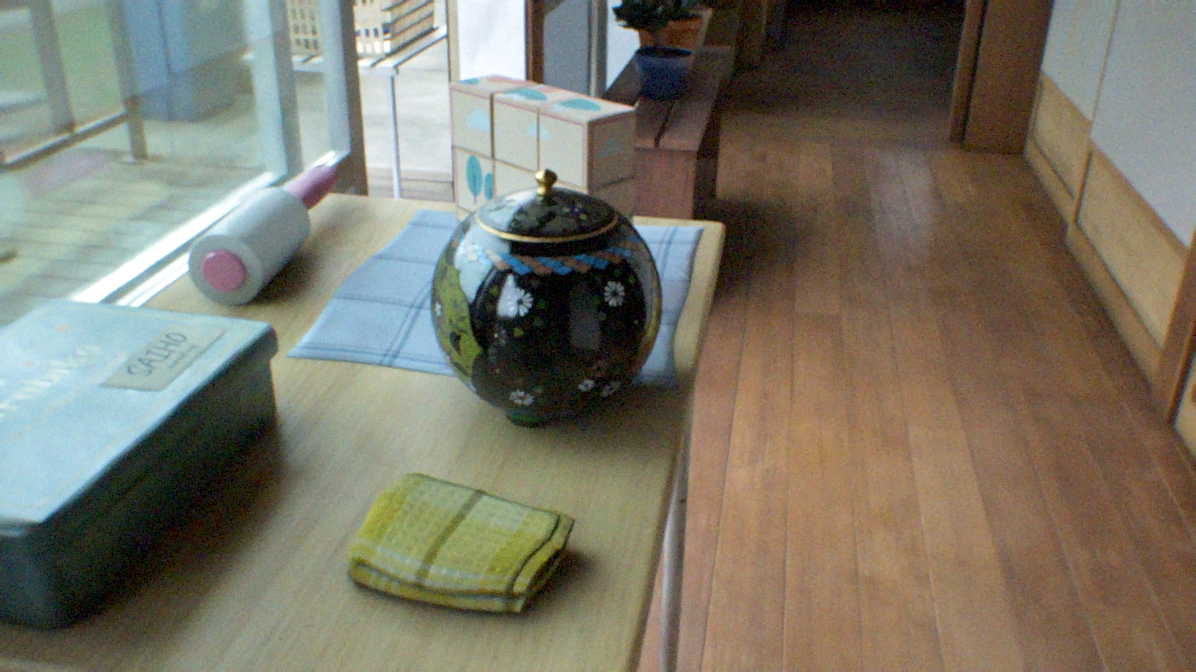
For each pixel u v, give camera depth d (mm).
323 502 531
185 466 512
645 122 2284
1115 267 2472
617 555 497
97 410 496
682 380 652
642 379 650
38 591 433
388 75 2575
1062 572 1614
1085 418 2032
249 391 565
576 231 555
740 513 1736
